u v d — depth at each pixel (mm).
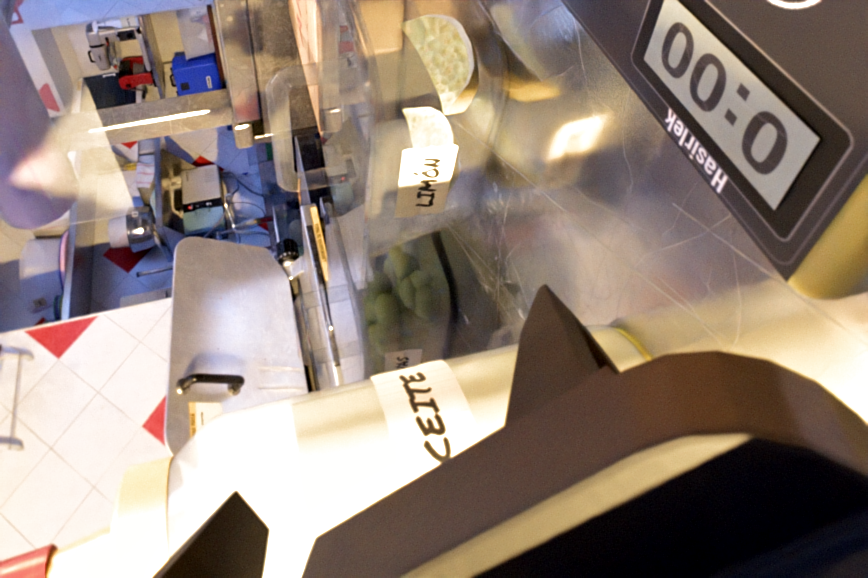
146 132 720
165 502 184
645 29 143
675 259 186
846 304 132
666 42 136
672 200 184
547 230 268
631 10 147
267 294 1683
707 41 124
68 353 2432
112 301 3545
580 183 235
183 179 3986
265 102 702
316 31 426
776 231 115
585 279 242
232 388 1443
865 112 95
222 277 1639
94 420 2271
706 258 173
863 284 109
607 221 220
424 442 187
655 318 201
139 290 3589
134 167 4118
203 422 1364
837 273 108
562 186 249
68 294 3212
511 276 317
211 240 1697
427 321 433
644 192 196
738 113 119
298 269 1771
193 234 3726
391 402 198
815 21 101
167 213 3734
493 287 345
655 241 195
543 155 261
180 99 731
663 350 199
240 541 127
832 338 137
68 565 185
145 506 183
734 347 167
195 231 3735
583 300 246
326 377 1562
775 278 150
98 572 184
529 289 297
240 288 1647
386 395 200
